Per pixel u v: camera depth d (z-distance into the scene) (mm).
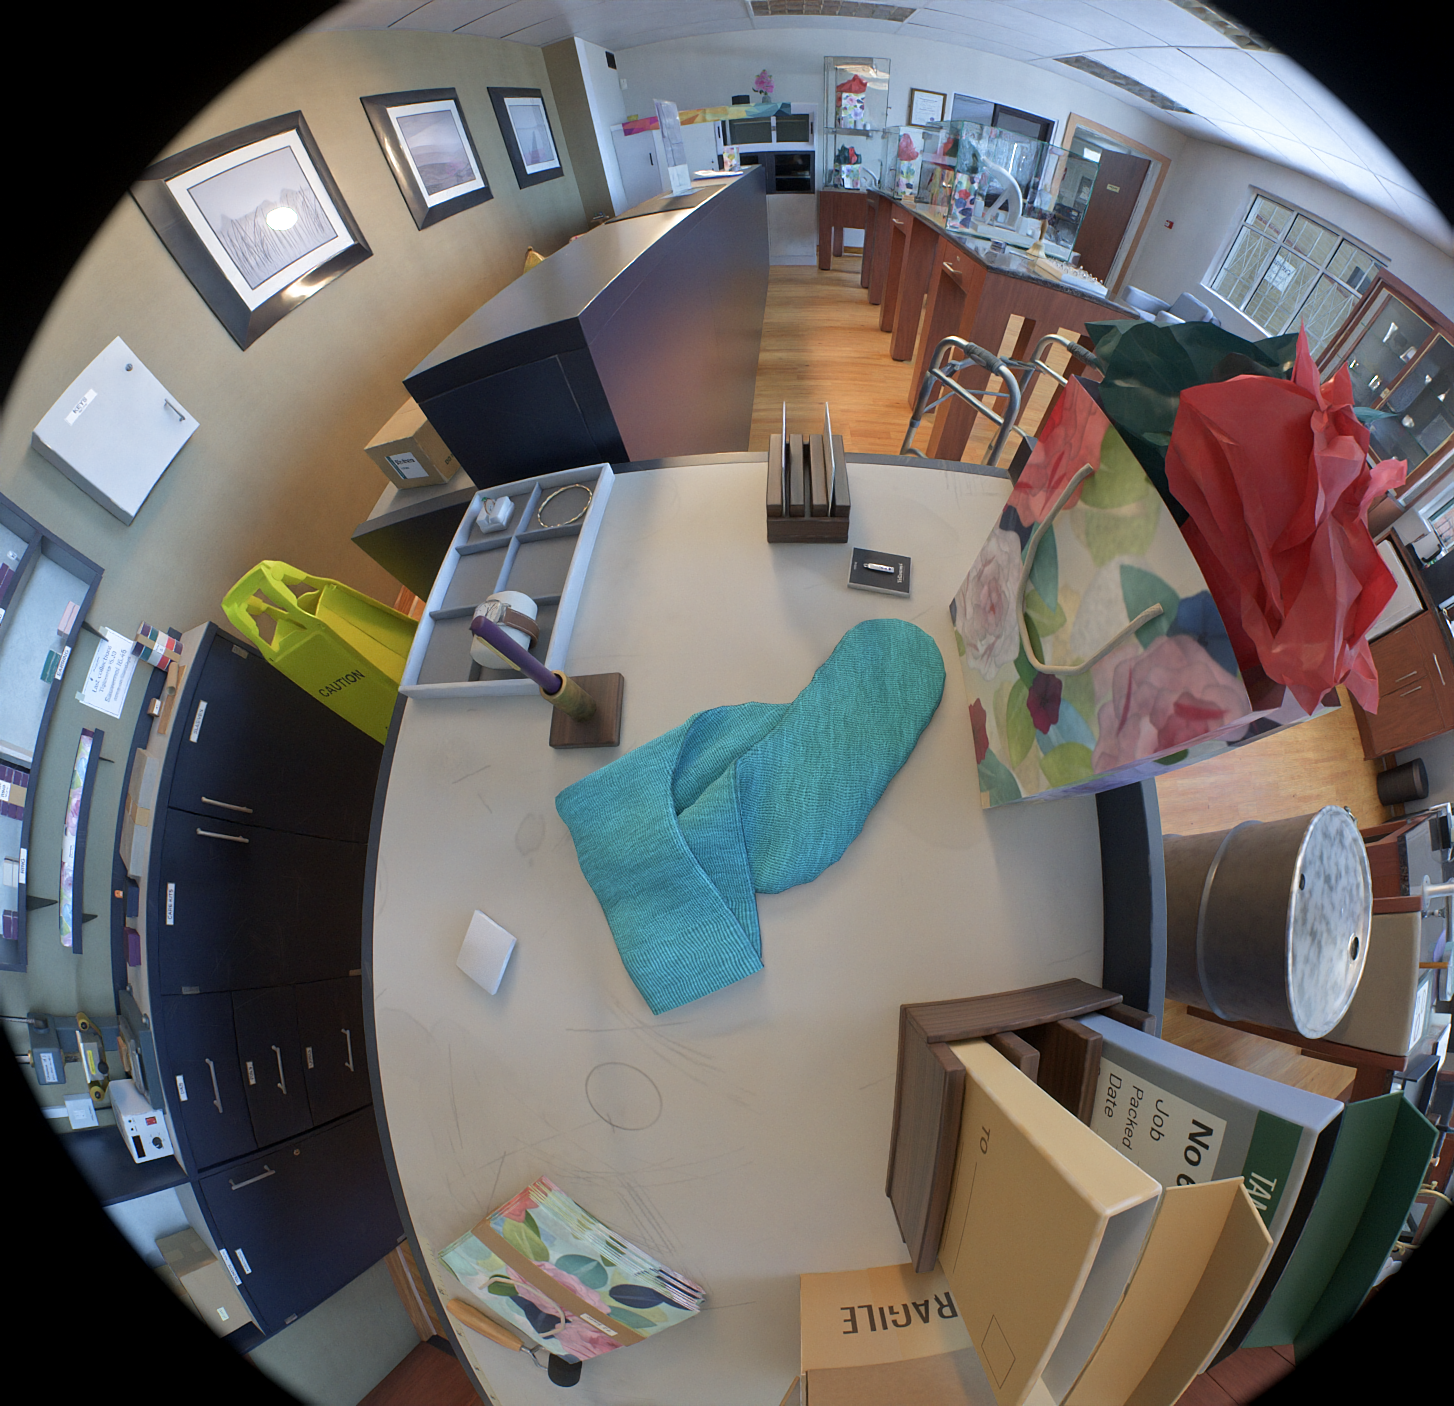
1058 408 154
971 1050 183
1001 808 292
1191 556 100
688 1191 200
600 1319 116
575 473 403
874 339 2081
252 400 497
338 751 920
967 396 788
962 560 366
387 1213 479
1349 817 376
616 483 419
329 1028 664
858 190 1902
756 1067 239
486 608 296
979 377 1137
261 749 638
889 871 283
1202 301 1621
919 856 285
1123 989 216
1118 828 258
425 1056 230
